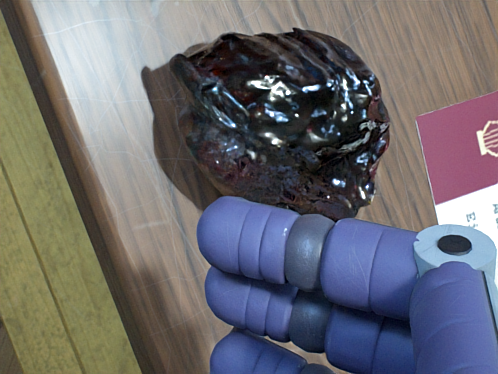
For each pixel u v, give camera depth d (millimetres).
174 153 373
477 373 206
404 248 242
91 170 364
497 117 414
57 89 361
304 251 249
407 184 402
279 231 251
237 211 256
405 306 242
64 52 361
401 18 402
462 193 408
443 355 213
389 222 399
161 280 371
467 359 209
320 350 265
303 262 249
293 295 265
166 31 373
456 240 243
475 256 239
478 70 412
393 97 400
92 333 781
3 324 1155
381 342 256
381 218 398
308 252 248
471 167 410
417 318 229
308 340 263
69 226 776
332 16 393
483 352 211
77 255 778
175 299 372
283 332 266
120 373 787
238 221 255
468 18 411
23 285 1151
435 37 406
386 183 399
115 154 366
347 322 258
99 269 783
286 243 251
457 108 408
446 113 407
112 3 367
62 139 368
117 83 367
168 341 372
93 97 364
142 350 378
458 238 243
